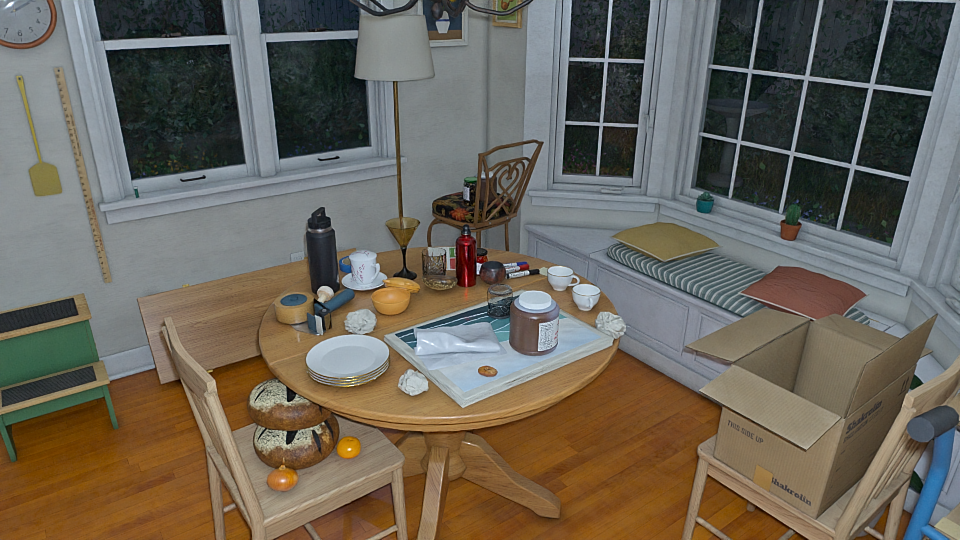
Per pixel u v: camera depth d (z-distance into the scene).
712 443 1.860
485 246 4.040
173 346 1.517
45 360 2.508
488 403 1.518
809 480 1.573
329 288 1.987
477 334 1.746
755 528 2.153
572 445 2.549
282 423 1.686
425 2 3.247
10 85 2.372
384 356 1.630
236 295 3.056
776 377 1.889
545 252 3.572
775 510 1.687
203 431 1.801
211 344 2.970
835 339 1.854
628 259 3.066
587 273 3.330
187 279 3.012
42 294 2.669
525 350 1.653
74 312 2.546
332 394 1.545
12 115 2.407
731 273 2.889
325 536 2.109
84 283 2.752
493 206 3.367
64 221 2.630
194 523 2.150
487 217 3.328
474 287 2.107
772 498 1.671
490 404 1.515
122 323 2.902
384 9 1.710
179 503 2.233
